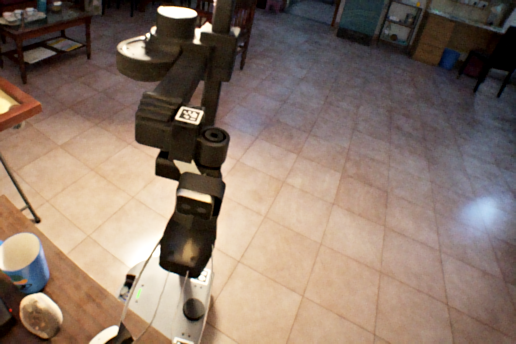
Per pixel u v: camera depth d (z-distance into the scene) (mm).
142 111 399
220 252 1290
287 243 1363
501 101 3303
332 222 1496
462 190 1787
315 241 1383
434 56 4077
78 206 1403
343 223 1493
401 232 1456
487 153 2218
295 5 6529
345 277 1217
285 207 1566
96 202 1444
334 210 1571
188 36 609
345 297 1134
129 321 549
